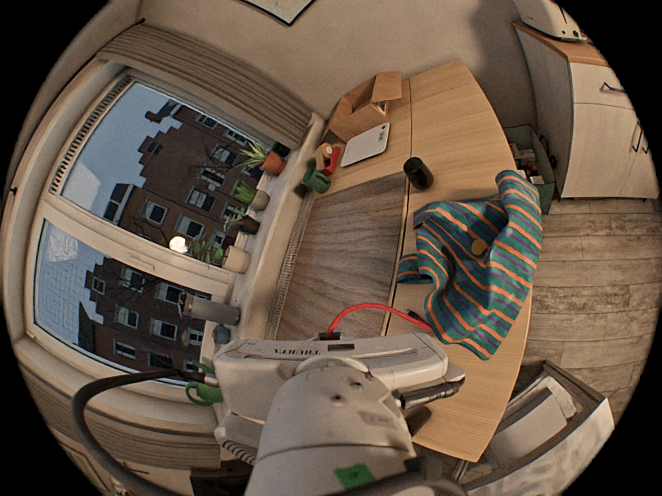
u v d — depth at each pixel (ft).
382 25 1.349
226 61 1.818
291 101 2.729
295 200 3.137
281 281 2.842
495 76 1.351
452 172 1.261
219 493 0.952
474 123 1.167
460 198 1.163
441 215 0.946
